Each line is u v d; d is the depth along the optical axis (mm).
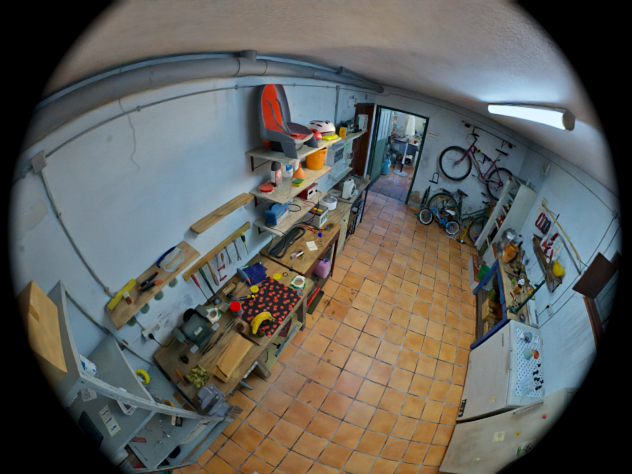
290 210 1828
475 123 2636
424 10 214
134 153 645
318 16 378
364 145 4042
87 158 428
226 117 1050
